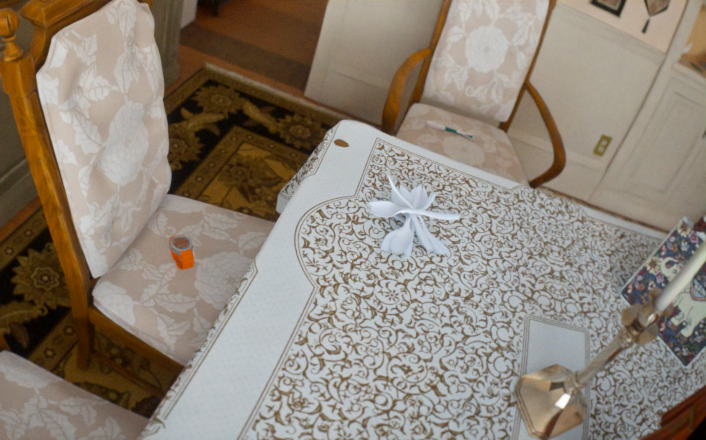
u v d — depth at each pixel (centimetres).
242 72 266.1
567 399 46.8
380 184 89.8
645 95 189.4
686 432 24.5
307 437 45.9
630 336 38.9
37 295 126.5
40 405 60.7
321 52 245.0
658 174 198.3
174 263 96.2
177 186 183.2
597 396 50.4
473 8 158.7
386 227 80.2
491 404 51.1
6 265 131.8
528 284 71.9
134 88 86.7
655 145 194.2
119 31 81.3
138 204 94.7
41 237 146.0
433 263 74.3
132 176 88.7
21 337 112.1
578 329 63.0
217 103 235.6
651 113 189.8
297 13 349.1
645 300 64.4
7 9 61.2
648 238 84.7
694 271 34.5
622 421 45.0
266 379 52.5
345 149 97.2
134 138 89.5
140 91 88.8
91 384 106.7
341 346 58.6
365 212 82.6
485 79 163.9
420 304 66.6
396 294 67.8
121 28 81.8
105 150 80.0
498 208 88.8
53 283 132.2
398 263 73.4
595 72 196.9
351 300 65.8
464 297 68.5
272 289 65.2
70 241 77.8
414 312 65.1
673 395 47.0
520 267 75.4
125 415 65.2
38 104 67.9
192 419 45.4
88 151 75.0
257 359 55.0
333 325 61.5
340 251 73.9
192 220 108.1
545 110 153.6
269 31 315.4
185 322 84.5
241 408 48.3
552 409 46.9
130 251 96.8
